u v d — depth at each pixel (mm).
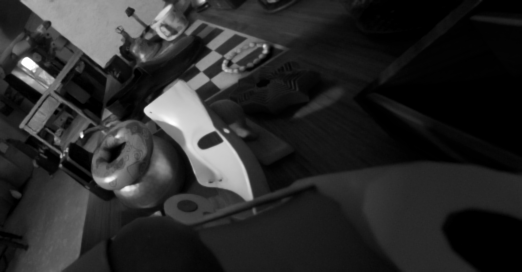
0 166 4134
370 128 151
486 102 113
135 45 677
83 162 341
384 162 136
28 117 1754
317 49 223
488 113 112
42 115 1758
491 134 108
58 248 1658
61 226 1851
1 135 5200
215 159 202
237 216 186
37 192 3208
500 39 94
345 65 191
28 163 4640
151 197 247
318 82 201
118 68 720
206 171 229
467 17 98
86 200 1774
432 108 122
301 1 286
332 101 181
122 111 453
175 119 253
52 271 1524
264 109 217
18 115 6491
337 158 156
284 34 273
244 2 409
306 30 249
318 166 162
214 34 427
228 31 390
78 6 1258
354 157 149
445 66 110
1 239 2114
